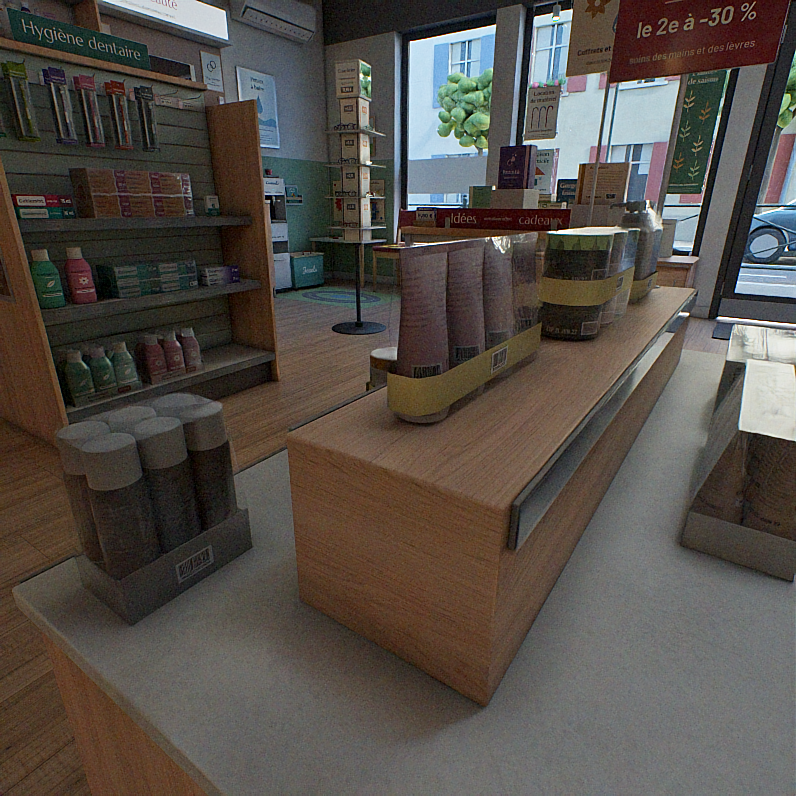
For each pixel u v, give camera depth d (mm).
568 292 693
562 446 408
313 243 5801
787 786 340
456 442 413
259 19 4608
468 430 435
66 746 880
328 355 3121
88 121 1905
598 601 494
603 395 521
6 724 917
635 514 632
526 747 362
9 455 1875
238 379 2491
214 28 4217
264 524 608
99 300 1974
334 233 6121
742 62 985
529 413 471
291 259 5292
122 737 471
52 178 1928
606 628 462
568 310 703
